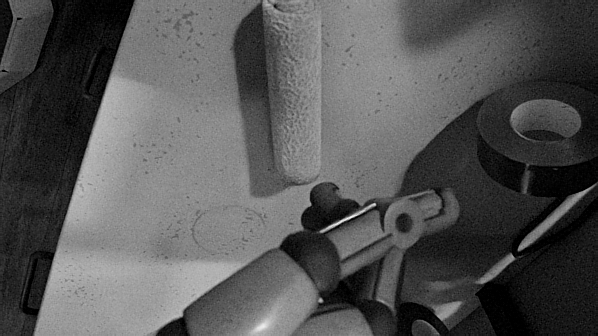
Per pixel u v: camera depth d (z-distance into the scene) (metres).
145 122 0.336
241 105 0.338
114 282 0.448
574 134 0.308
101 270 0.434
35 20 0.927
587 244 0.483
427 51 0.331
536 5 0.318
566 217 0.488
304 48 0.277
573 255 0.494
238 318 0.127
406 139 0.382
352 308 0.144
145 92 0.320
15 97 1.266
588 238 0.484
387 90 0.348
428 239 0.474
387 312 0.147
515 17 0.322
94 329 0.495
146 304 0.478
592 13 0.328
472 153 0.403
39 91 1.267
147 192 0.379
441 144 0.391
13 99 1.269
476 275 0.534
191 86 0.322
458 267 0.517
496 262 0.523
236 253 0.444
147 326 0.505
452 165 0.409
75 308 0.467
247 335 0.126
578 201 0.473
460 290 0.550
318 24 0.276
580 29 0.335
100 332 0.501
